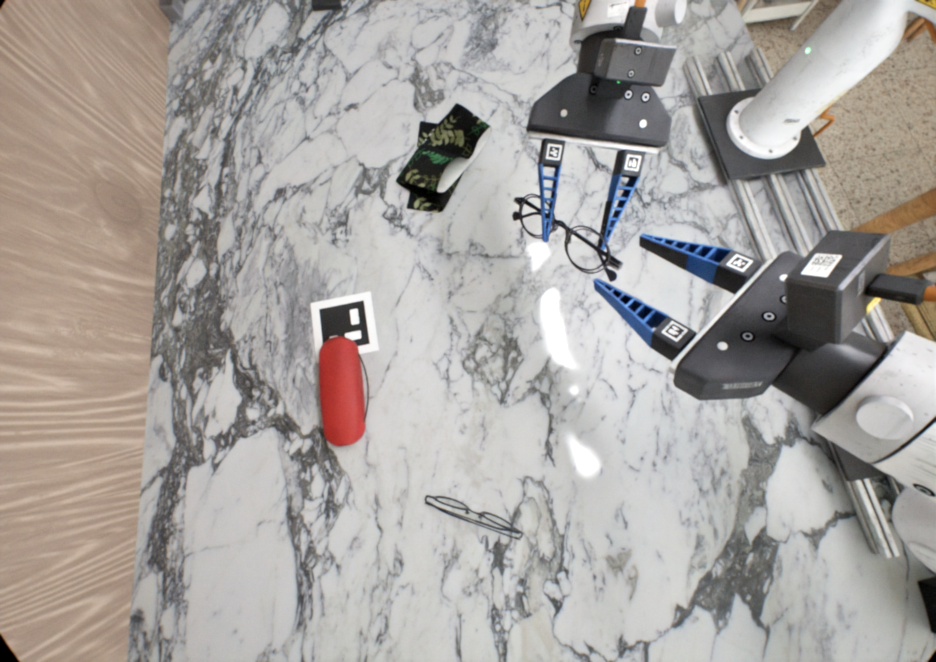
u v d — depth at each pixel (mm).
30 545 390
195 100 691
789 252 262
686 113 700
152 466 529
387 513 517
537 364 574
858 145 1544
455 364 572
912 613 496
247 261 611
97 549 455
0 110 420
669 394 565
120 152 573
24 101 448
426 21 750
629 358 578
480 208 641
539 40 741
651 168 668
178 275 603
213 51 721
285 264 610
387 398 558
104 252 520
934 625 484
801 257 258
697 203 651
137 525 509
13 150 429
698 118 698
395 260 614
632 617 490
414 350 577
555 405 559
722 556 510
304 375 564
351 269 609
